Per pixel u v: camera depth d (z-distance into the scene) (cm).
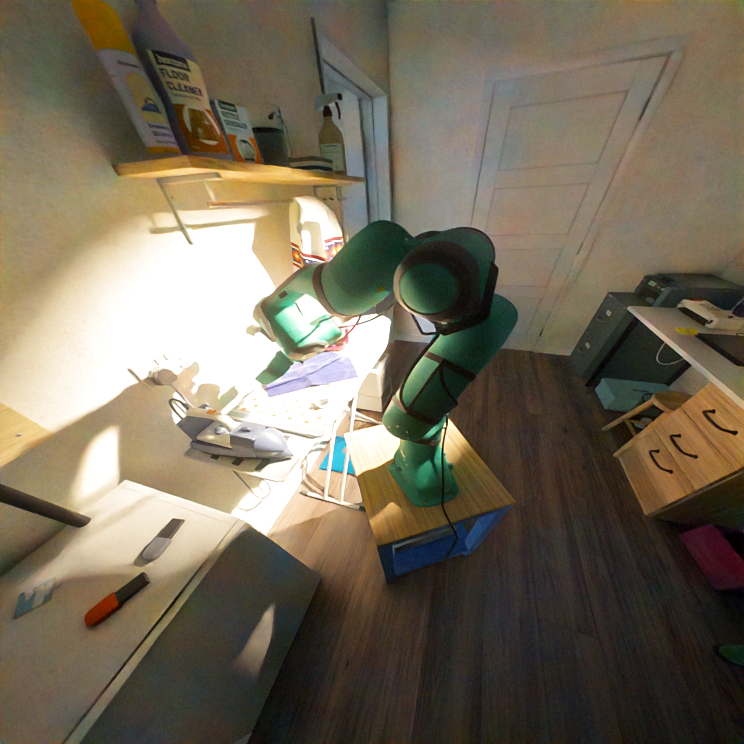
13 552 49.3
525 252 200.5
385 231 34.1
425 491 68.1
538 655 88.7
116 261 55.1
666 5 117.2
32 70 41.1
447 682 84.7
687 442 109.1
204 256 72.5
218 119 59.1
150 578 45.9
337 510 133.8
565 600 100.2
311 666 89.1
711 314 134.8
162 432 71.0
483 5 130.1
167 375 65.9
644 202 162.6
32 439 47.9
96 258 52.1
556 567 109.1
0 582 46.5
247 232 84.1
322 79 101.3
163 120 47.8
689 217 161.7
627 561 109.6
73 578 46.4
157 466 71.6
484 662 88.0
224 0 64.8
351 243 36.6
